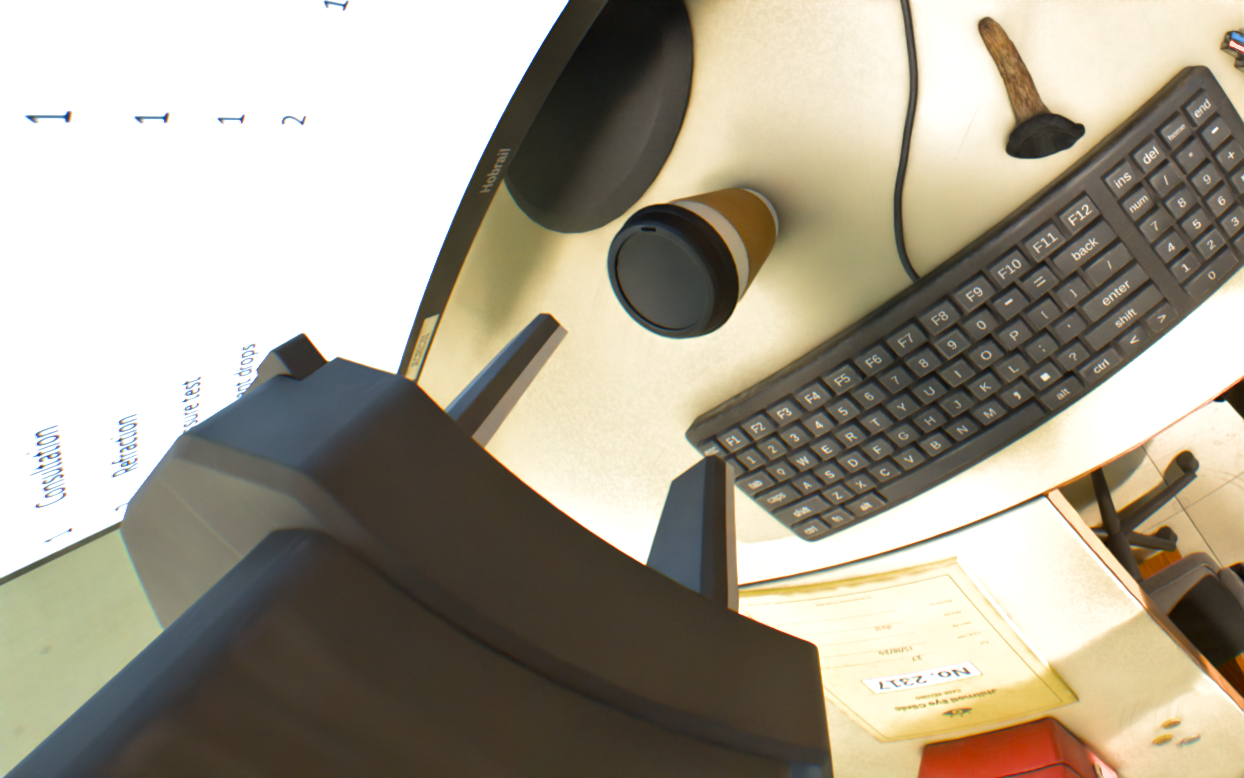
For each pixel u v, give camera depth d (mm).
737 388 269
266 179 65
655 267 177
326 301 94
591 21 187
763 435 244
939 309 256
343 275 100
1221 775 202
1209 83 278
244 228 59
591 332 269
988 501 264
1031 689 230
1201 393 275
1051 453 269
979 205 287
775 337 274
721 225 202
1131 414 273
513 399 60
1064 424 272
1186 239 272
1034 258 266
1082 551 259
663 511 84
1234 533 929
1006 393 254
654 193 282
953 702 226
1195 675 235
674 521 78
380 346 127
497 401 56
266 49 59
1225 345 279
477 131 151
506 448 250
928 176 288
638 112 272
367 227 108
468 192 160
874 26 296
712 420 248
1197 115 270
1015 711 225
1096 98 295
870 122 290
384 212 115
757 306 276
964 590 247
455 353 258
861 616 241
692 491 87
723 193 243
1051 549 259
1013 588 253
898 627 240
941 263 283
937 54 295
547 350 81
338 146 89
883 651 235
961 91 293
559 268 273
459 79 131
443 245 154
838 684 226
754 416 246
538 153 263
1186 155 268
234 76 52
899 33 296
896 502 251
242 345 59
